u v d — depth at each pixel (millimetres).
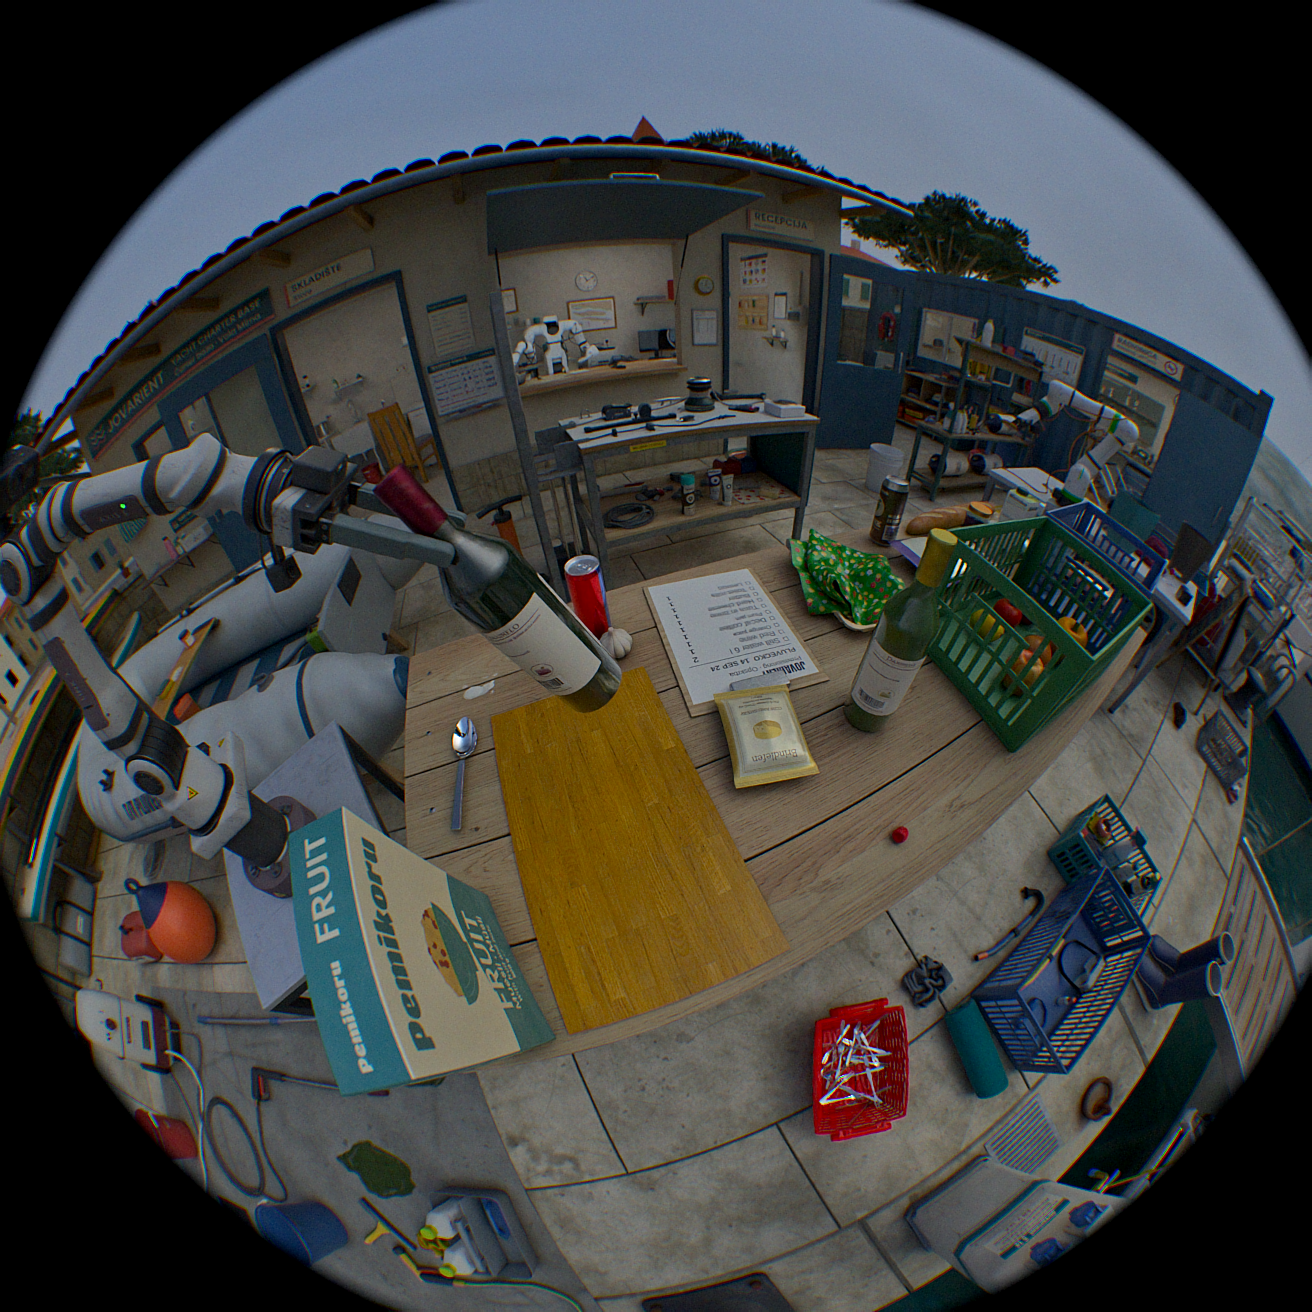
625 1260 297
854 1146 550
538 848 459
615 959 370
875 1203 379
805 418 1727
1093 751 1315
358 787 537
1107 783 1192
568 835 471
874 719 529
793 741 509
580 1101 709
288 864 392
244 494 172
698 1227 400
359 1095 576
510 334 3965
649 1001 338
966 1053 641
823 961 980
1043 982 750
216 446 156
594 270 3707
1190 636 1373
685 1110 696
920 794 481
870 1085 678
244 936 327
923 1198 339
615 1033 315
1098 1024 457
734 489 2113
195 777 277
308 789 527
